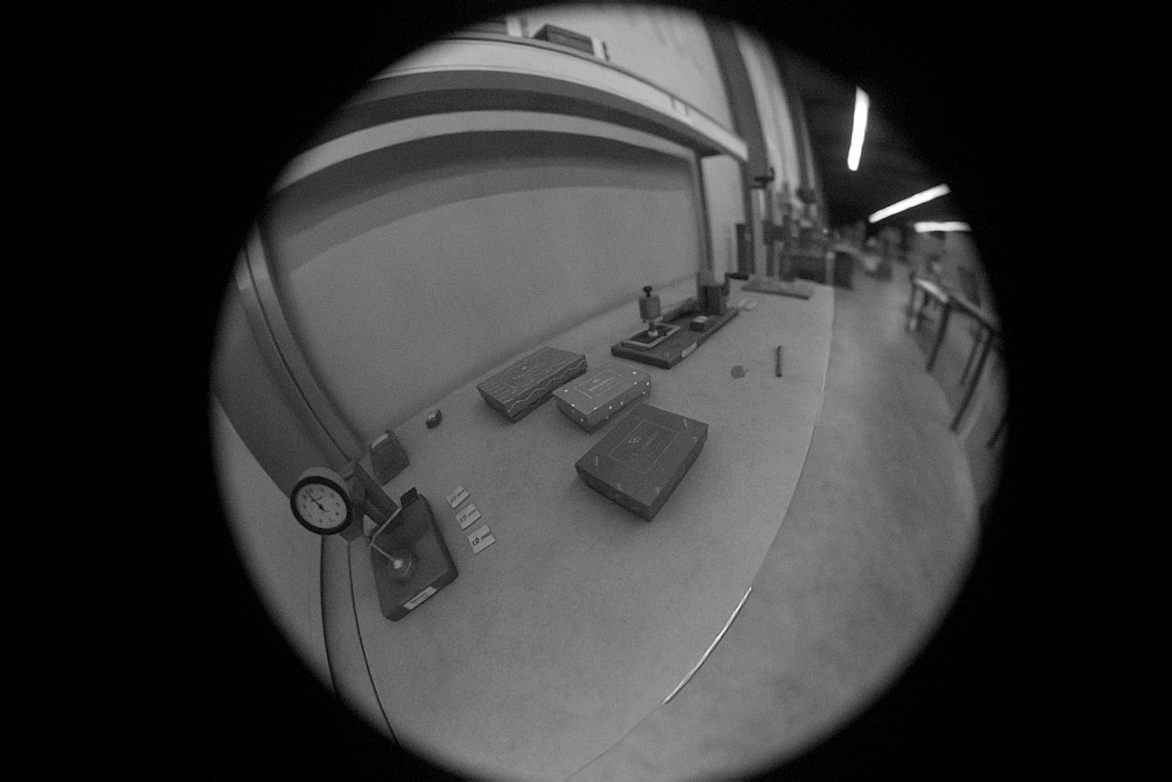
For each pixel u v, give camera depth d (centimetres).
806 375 40.3
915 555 55.0
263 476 16.3
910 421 113.8
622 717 10.5
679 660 13.9
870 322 255.4
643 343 56.5
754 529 21.8
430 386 59.2
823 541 84.0
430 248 47.8
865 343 211.3
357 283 38.1
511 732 9.2
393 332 48.3
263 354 21.7
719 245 144.6
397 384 52.4
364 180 28.7
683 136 72.7
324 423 35.7
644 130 66.5
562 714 11.0
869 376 165.3
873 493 90.5
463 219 50.4
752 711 40.1
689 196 109.0
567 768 6.7
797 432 30.4
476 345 65.5
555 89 27.5
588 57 23.6
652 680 12.9
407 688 10.7
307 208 21.5
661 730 42.4
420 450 42.6
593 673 13.9
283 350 25.5
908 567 53.4
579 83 26.8
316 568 18.8
